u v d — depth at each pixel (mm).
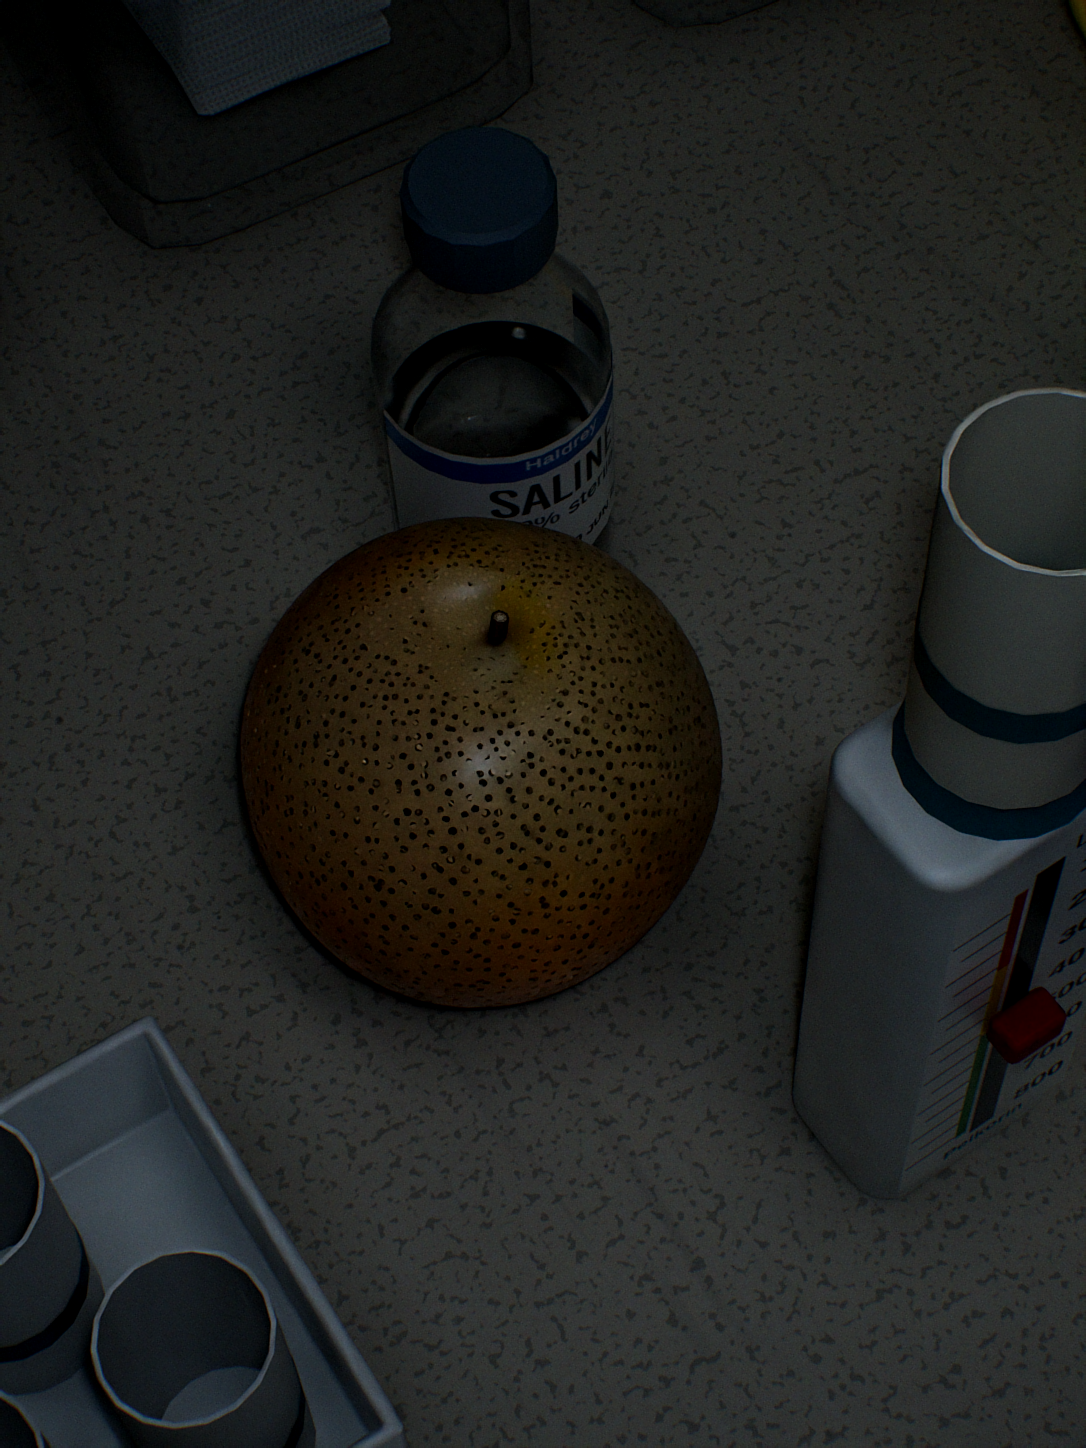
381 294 648
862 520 611
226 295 650
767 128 669
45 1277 478
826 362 633
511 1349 519
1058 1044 511
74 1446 509
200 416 632
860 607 599
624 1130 540
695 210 657
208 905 569
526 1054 549
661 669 508
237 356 640
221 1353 508
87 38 693
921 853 418
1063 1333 517
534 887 496
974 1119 515
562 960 511
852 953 460
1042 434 381
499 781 490
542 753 492
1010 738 394
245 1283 466
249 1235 528
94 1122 529
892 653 593
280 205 663
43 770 586
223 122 677
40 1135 520
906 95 673
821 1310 521
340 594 512
